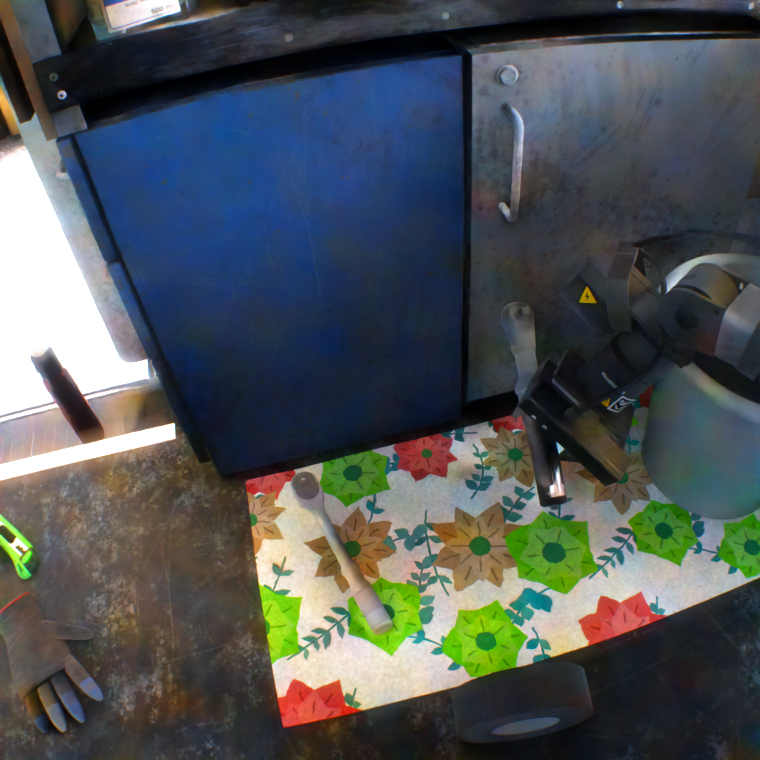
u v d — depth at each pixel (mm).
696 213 779
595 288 609
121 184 577
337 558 819
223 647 766
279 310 740
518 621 760
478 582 799
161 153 565
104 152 548
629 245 601
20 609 794
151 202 599
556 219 737
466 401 948
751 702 658
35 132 937
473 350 869
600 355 643
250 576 830
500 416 974
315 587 811
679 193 748
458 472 911
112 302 1218
